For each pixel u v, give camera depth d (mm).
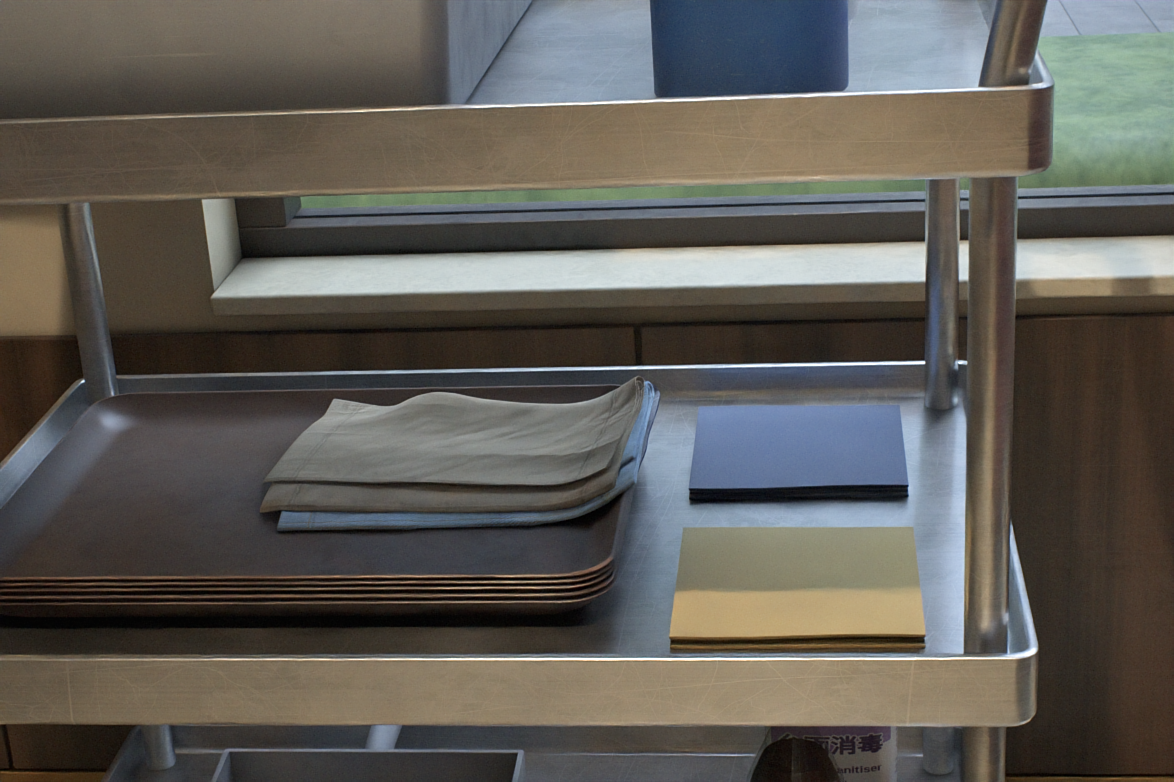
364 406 1492
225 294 1706
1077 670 1764
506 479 1346
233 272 1762
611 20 1329
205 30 1053
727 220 1746
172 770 1695
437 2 1039
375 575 1212
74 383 1592
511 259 1751
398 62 1050
